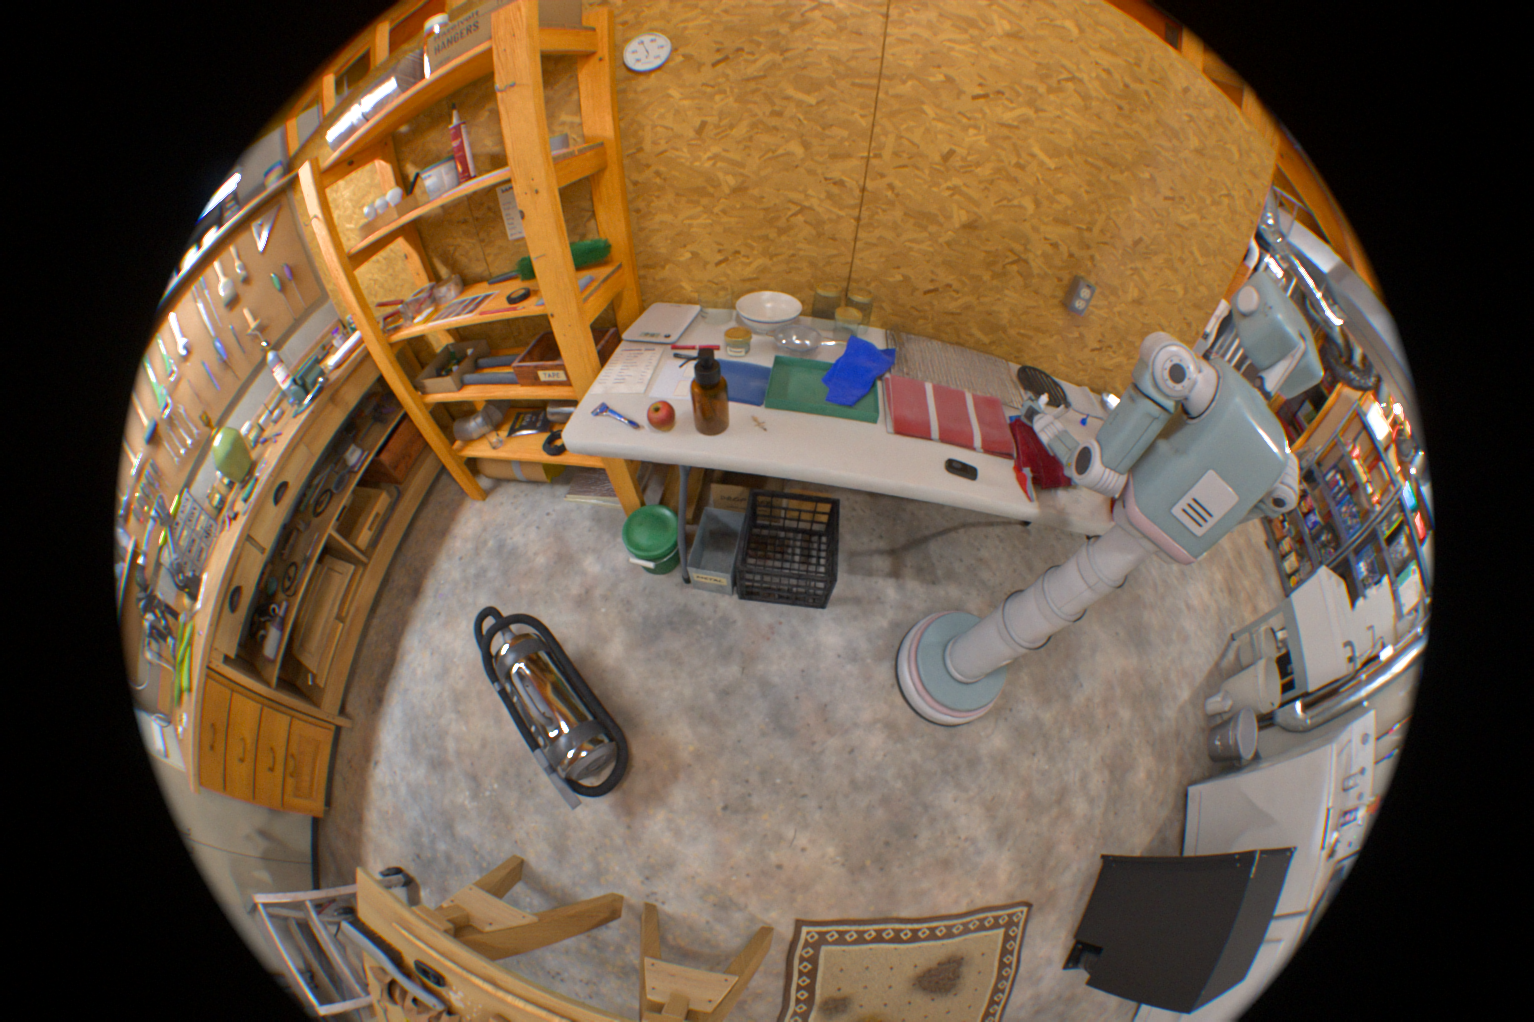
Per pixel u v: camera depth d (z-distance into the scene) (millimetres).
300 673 868
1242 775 662
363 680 1114
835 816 1081
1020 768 1141
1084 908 807
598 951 777
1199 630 1397
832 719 1240
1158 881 573
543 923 570
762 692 1277
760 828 1056
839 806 1097
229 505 491
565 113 539
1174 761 1068
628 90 510
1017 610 845
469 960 290
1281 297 132
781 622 1401
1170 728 1152
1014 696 1277
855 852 1020
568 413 1367
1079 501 792
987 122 491
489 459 1490
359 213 573
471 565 1439
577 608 1384
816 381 920
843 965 803
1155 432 401
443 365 1166
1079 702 1253
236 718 353
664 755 1156
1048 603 733
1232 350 1487
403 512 1358
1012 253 782
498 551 1480
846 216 814
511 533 1526
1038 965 707
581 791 953
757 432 829
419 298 853
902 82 460
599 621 1366
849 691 1288
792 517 1612
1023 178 589
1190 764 1043
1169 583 1542
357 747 960
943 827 1052
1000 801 1085
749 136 645
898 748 1193
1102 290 763
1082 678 1303
